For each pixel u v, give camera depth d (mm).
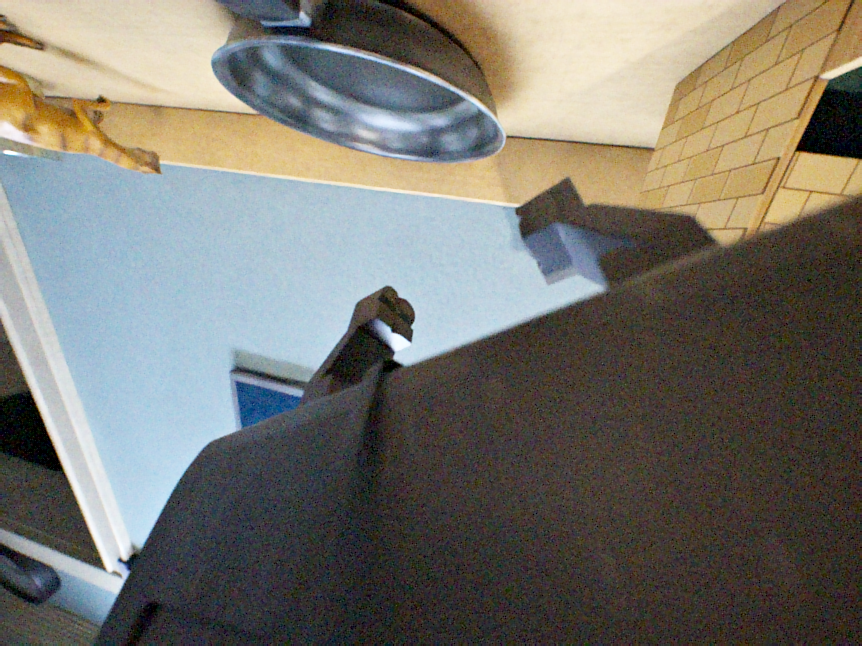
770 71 119
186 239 471
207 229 457
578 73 186
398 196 379
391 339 97
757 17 127
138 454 695
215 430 606
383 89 235
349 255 420
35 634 1119
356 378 93
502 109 253
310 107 257
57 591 1074
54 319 604
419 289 413
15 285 570
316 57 204
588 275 68
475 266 386
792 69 110
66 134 264
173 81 296
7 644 1099
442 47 147
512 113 258
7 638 1113
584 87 201
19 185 511
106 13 194
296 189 405
